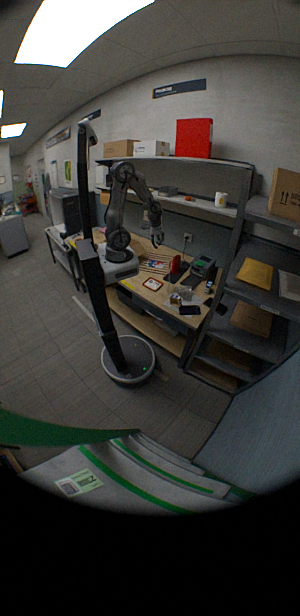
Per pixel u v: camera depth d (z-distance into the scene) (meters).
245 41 0.504
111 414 0.841
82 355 1.366
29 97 1.206
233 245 0.650
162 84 1.215
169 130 1.391
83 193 0.702
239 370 0.908
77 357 1.329
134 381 1.047
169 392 1.103
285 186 0.521
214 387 1.125
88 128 0.546
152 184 1.739
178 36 0.604
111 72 1.159
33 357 1.155
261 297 0.672
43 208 5.207
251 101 0.866
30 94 1.141
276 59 0.546
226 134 1.106
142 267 1.505
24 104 1.338
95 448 0.120
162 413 0.900
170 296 1.083
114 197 0.659
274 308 0.599
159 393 1.092
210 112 1.101
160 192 1.377
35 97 1.275
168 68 1.095
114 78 1.307
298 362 0.466
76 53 0.683
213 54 0.782
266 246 1.163
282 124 0.806
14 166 6.293
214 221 1.447
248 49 0.588
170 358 1.461
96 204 2.556
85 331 1.664
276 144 0.900
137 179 0.661
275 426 0.251
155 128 1.470
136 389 1.116
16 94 0.985
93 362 1.318
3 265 2.477
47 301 1.964
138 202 1.953
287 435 0.156
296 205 0.517
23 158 6.373
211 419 0.813
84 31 0.437
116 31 0.518
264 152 0.982
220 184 1.299
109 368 1.115
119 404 0.949
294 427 0.166
